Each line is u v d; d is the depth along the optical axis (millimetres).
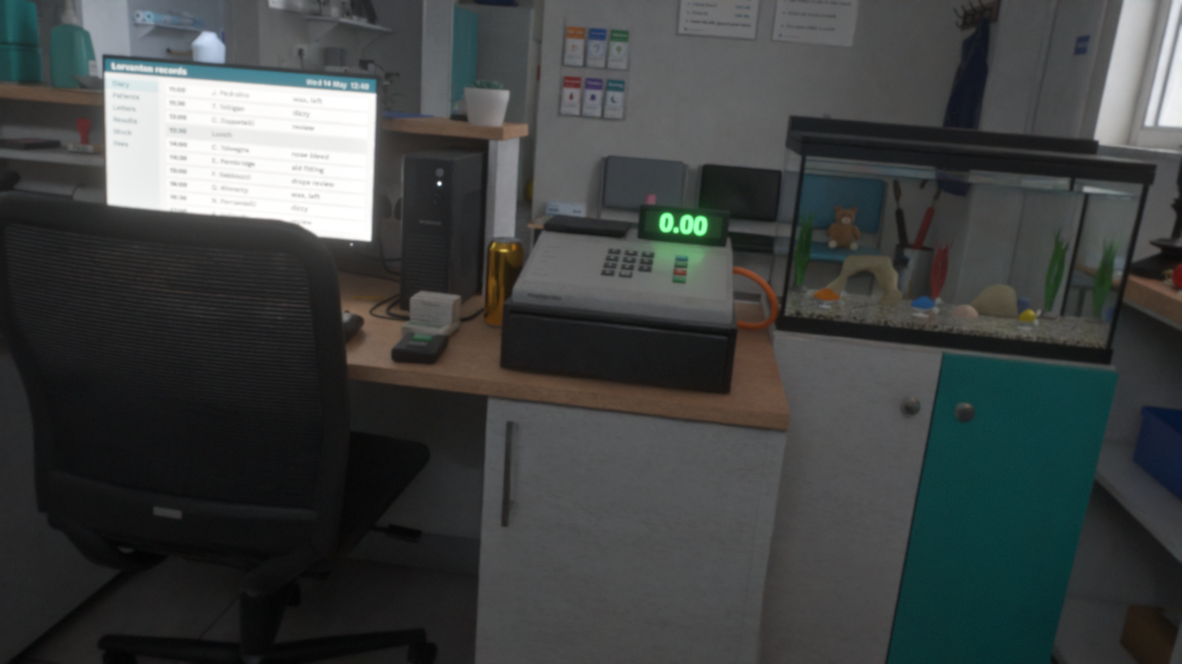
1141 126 2836
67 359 1248
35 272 1190
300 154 1611
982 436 1556
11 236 1188
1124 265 1487
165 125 1625
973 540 1605
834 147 1494
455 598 1994
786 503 1635
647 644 1362
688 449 1274
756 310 1816
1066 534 1579
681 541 1311
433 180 1506
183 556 1349
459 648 1819
